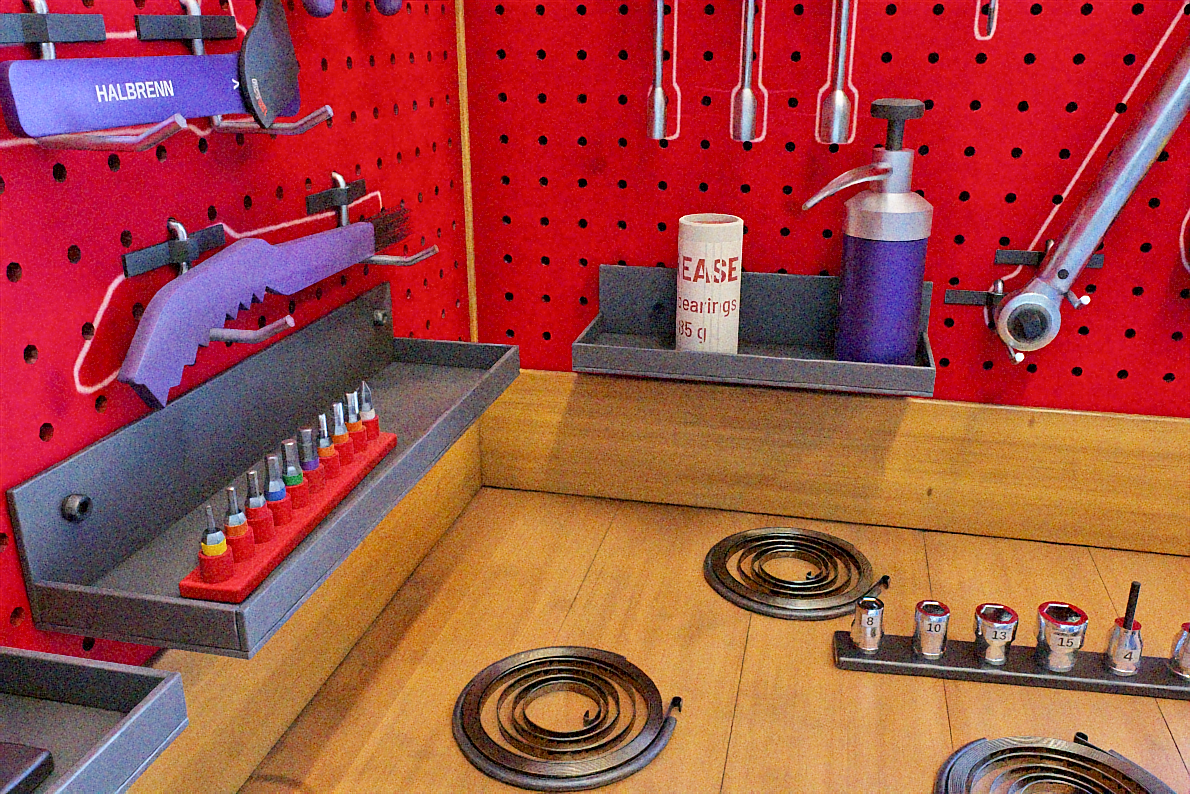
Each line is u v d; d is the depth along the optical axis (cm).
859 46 58.0
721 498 68.9
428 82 58.8
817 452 66.3
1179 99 52.2
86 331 33.7
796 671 52.1
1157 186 57.0
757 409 66.2
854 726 48.1
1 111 29.2
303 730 47.8
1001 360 62.1
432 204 60.8
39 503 31.3
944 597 58.9
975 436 63.7
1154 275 58.6
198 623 30.4
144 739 25.8
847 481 66.5
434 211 61.1
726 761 45.8
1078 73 56.0
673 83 60.9
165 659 38.0
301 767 45.4
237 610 29.9
